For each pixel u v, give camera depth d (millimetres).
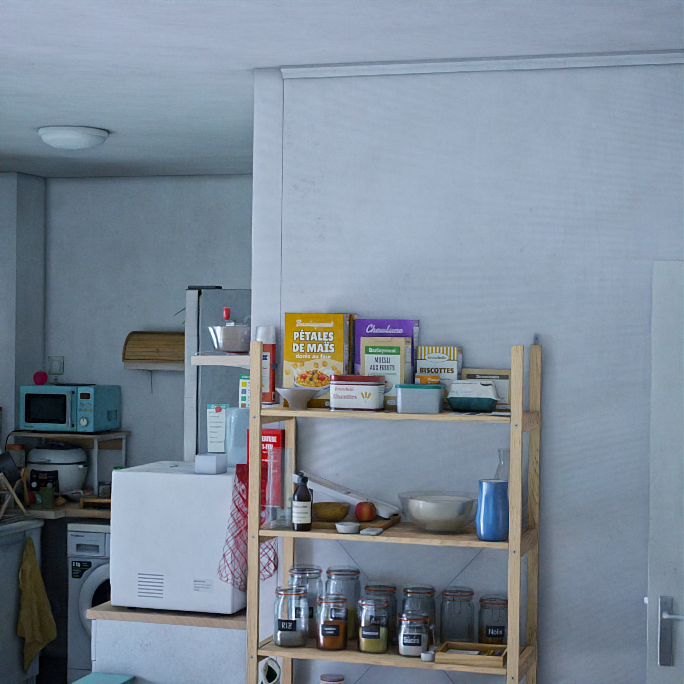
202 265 7846
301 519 4222
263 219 4623
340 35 4087
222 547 4720
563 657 4361
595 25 3911
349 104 4541
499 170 4409
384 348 4311
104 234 8008
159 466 5013
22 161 7304
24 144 6622
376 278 4519
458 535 4188
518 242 4393
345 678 4553
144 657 4768
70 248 8067
